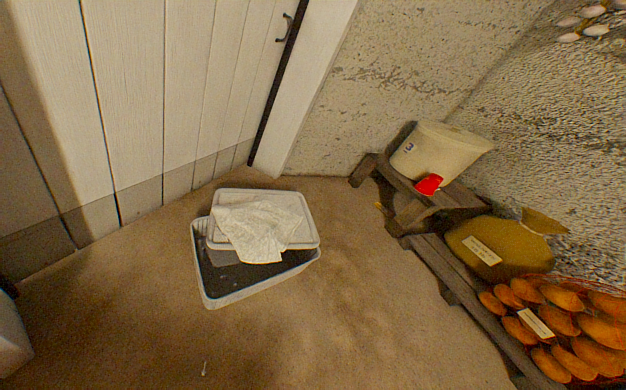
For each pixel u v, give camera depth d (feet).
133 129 1.849
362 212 3.545
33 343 1.566
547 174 2.621
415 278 2.620
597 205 2.264
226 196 2.766
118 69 1.494
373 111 3.460
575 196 2.400
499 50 3.125
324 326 1.994
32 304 1.759
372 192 4.126
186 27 1.700
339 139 3.727
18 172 1.384
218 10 1.832
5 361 1.315
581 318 1.674
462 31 2.841
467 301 2.266
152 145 2.111
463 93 3.527
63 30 1.174
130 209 2.385
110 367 1.530
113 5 1.277
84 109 1.471
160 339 1.710
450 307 2.374
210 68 2.126
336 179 4.309
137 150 2.007
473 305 2.238
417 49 2.897
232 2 1.894
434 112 3.701
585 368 1.633
